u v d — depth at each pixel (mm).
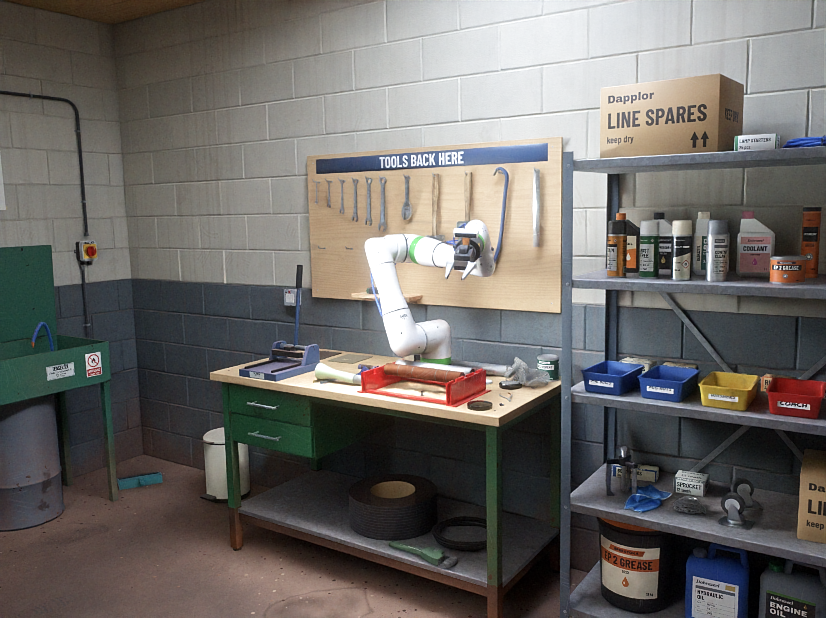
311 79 3762
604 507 2641
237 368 3477
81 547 3592
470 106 3278
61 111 4348
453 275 3399
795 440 2706
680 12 2746
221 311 4354
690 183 2801
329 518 3367
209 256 4353
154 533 3733
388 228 3571
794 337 2666
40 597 3129
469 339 3433
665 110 2426
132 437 4886
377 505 3130
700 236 2601
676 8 2752
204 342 4474
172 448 4776
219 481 4084
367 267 3671
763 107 2631
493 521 2689
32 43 4186
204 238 4359
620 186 2950
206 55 4163
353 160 3637
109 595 3133
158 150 4497
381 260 3064
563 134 3055
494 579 2717
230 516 3508
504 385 2973
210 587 3183
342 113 3679
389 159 3517
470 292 3360
